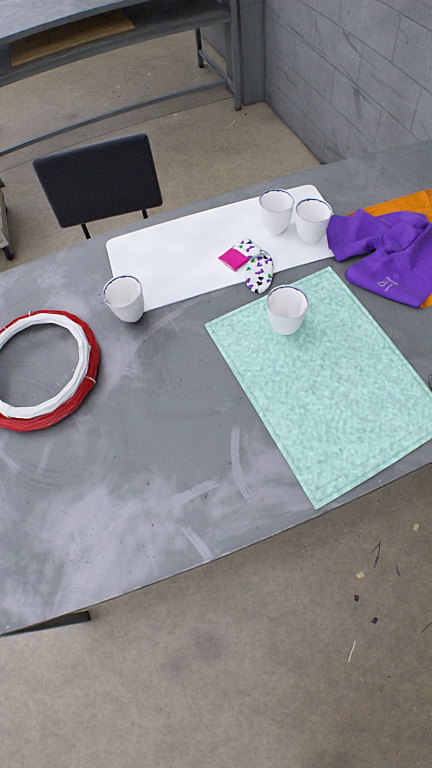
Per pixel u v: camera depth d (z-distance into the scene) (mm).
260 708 1253
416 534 1470
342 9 1564
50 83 3070
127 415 825
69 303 955
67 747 1212
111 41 2002
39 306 958
